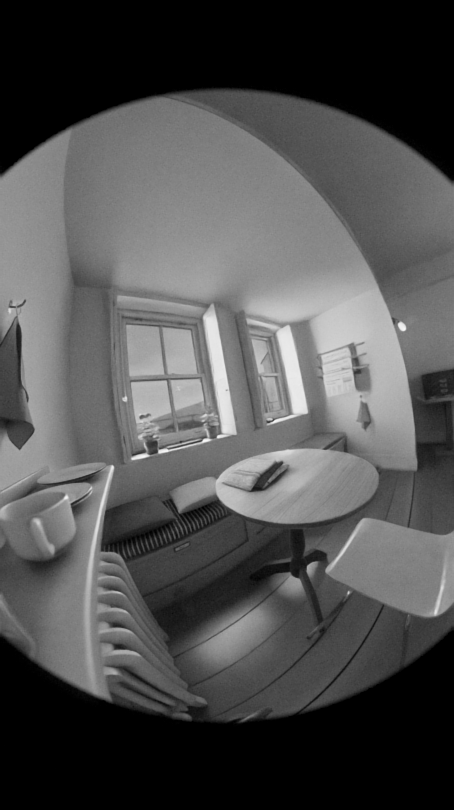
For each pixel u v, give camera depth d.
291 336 2.096
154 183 0.435
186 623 0.500
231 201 0.598
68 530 0.139
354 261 1.032
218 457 1.405
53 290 0.555
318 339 2.087
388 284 1.816
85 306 0.955
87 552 0.137
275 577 0.731
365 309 1.526
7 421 0.267
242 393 1.644
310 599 0.470
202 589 0.714
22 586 0.062
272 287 1.401
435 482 0.949
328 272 1.200
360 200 0.757
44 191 0.186
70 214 0.427
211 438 1.389
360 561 0.370
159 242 0.791
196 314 1.599
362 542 0.443
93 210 0.465
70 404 0.864
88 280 0.903
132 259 0.862
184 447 1.219
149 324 1.452
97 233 0.602
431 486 0.935
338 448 1.797
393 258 1.383
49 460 0.488
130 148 0.234
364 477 0.463
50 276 0.491
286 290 1.460
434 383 1.401
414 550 0.307
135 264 0.909
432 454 1.380
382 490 1.209
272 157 0.350
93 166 0.252
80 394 0.913
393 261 1.436
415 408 1.838
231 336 1.664
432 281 1.259
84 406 0.919
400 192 0.508
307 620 0.432
